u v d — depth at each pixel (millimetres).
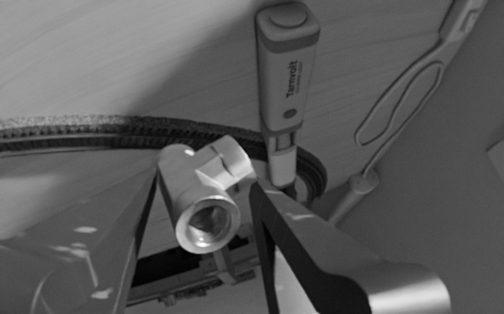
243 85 218
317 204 1369
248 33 172
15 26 106
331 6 172
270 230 86
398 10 191
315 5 167
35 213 273
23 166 198
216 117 244
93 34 132
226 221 85
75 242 51
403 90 320
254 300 2527
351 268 57
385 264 58
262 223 94
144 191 87
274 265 85
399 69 273
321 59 220
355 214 859
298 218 79
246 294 2556
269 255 87
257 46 185
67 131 181
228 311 2505
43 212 278
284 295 79
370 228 766
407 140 453
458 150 334
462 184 344
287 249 74
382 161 572
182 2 136
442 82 322
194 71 186
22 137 162
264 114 235
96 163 238
